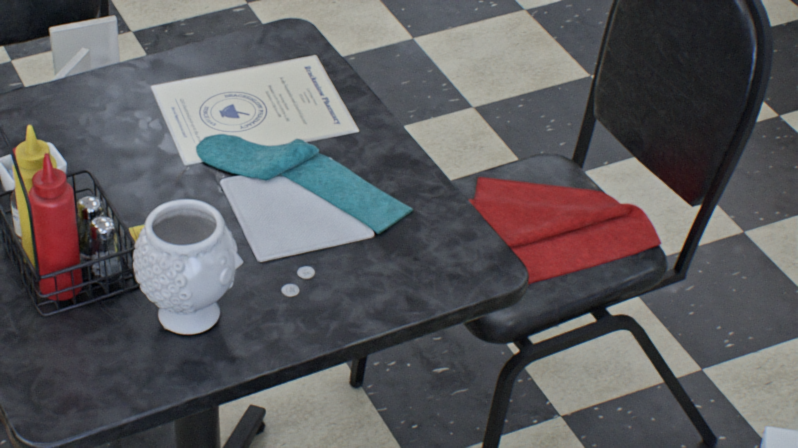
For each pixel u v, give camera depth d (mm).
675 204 3751
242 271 2507
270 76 2877
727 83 2795
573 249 2945
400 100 4070
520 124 3986
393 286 2473
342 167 2673
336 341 2390
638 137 3003
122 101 2837
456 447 3225
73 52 3238
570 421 3268
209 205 2366
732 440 3220
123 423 2286
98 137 2763
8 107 2832
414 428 3265
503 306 2470
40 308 2457
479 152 3910
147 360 2371
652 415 3274
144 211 2617
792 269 3580
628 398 3310
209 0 4424
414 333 2425
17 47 4283
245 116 2793
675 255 3623
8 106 2834
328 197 2616
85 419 2288
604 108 3077
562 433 3245
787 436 1964
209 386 2329
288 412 3305
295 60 2911
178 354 2378
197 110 2809
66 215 2370
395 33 4287
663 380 3057
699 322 3466
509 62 4178
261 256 2524
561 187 3073
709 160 2854
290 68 2893
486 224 2573
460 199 2620
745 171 3832
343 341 2389
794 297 3515
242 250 2542
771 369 3360
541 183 3087
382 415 3293
